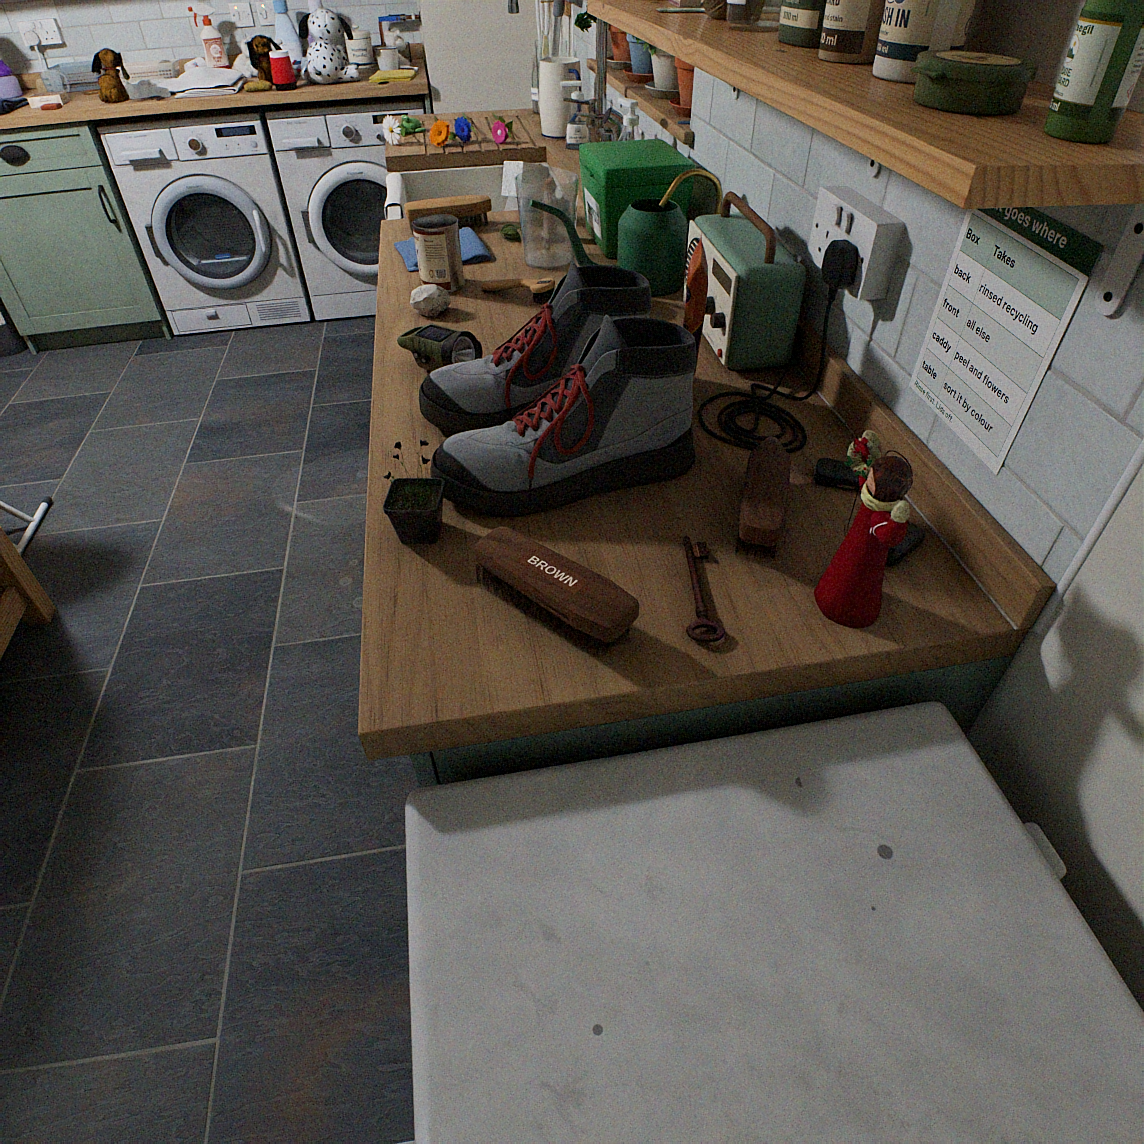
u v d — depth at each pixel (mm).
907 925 523
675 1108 444
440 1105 446
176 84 2676
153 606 1961
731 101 1169
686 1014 483
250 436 2580
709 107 1263
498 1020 482
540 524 785
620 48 1851
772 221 1089
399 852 1451
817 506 804
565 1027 478
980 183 375
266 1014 1232
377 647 659
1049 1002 482
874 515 606
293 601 1972
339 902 1377
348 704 1720
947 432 758
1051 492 628
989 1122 433
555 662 645
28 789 1551
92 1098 1133
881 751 632
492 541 691
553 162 1914
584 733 647
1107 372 554
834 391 945
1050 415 617
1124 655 572
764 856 564
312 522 2219
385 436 915
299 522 2219
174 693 1745
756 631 670
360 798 1540
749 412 949
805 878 551
